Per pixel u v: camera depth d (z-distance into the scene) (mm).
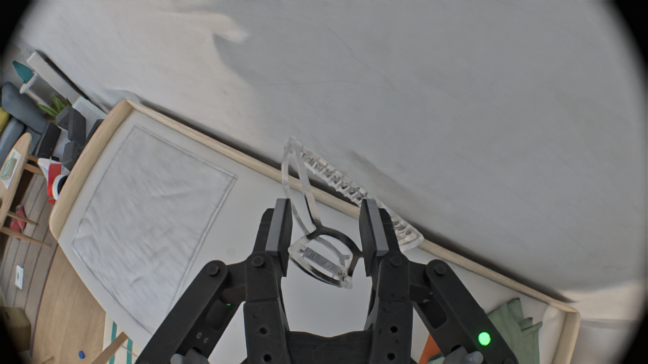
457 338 60
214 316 79
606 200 65
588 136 54
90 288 207
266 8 88
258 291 73
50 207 798
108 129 287
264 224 107
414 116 115
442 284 73
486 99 80
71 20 136
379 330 57
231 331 216
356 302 237
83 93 785
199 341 62
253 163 264
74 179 243
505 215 144
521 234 152
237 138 275
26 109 633
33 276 616
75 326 592
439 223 222
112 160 282
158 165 283
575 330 178
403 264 82
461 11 54
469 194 150
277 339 55
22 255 640
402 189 198
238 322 221
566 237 115
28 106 656
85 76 390
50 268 671
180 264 238
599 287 131
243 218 265
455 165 132
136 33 137
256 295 71
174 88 218
